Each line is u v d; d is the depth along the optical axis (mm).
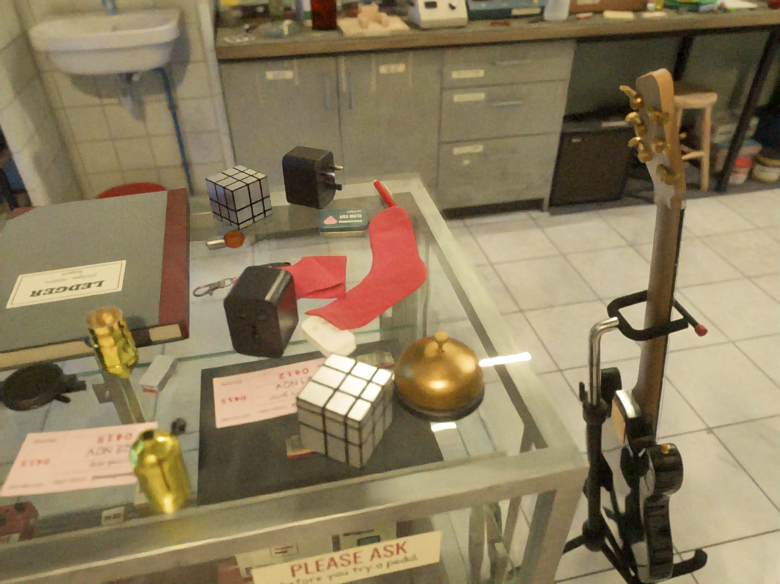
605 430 1105
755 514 1418
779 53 3054
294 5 2341
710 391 1746
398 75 2118
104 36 1989
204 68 2489
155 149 2640
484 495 466
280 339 546
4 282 628
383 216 781
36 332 561
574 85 2909
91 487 449
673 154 665
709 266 2280
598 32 2145
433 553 519
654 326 832
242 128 2108
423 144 2296
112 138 2574
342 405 439
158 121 2573
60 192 2420
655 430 985
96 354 517
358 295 642
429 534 499
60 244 690
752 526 1392
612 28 2148
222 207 761
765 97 3193
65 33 2189
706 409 1689
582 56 2831
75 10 2268
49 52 2028
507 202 2612
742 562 1322
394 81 2128
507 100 2265
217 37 2013
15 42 2170
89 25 2211
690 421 1654
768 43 2393
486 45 2124
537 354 1882
